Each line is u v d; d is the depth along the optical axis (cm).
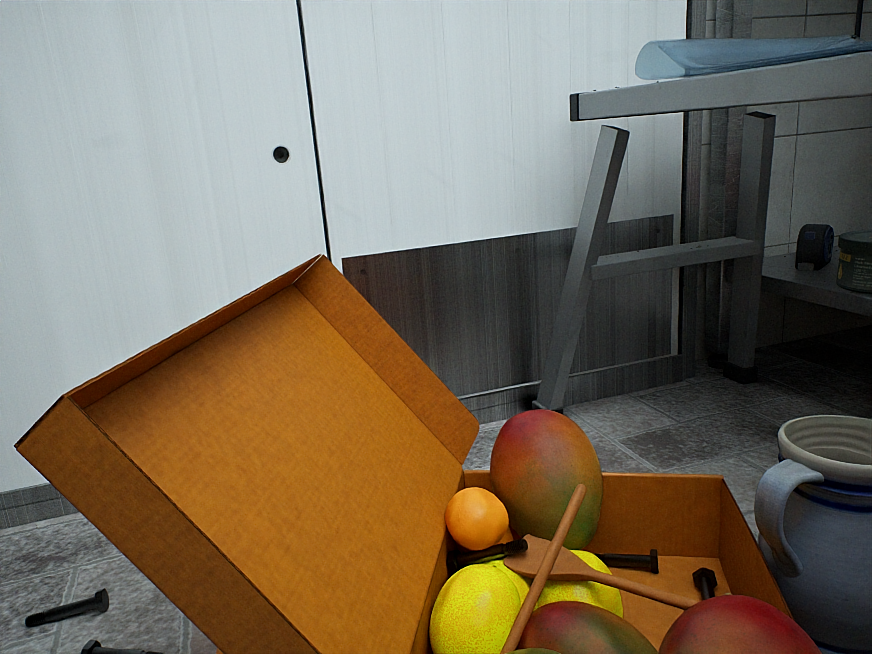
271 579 45.8
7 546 89.4
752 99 68.2
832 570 55.1
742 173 107.4
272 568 46.5
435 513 67.2
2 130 84.1
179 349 53.2
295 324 70.5
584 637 50.3
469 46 99.9
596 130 109.5
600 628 50.7
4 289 88.1
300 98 94.1
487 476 77.7
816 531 55.9
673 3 108.7
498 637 54.3
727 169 119.8
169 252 93.3
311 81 94.0
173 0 86.6
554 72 105.0
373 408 71.5
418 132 100.4
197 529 37.3
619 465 97.3
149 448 45.2
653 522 75.7
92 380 39.0
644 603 69.4
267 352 63.2
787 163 131.1
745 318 116.9
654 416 112.0
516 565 64.2
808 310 141.4
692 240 119.9
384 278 103.7
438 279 106.6
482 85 101.9
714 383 123.5
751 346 119.5
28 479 94.3
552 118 106.7
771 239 134.1
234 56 90.3
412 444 72.8
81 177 87.9
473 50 100.2
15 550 88.3
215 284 96.2
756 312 116.4
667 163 115.2
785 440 57.7
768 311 138.1
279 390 60.7
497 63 101.8
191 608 39.0
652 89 82.0
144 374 49.3
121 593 77.9
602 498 68.6
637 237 116.5
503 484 68.9
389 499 62.6
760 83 67.0
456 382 111.8
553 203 110.1
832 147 133.6
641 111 84.6
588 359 119.0
